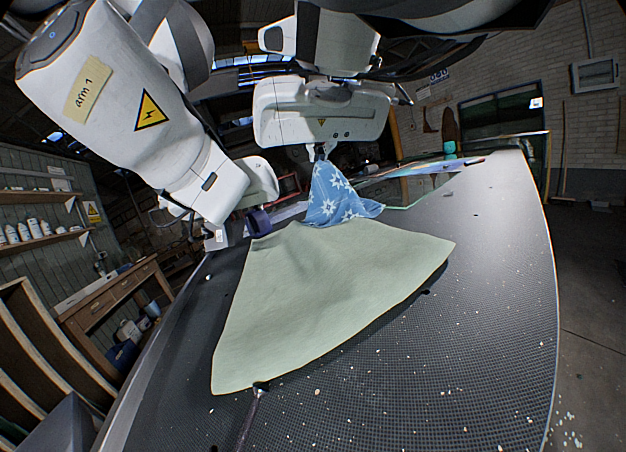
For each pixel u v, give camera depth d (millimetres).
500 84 1111
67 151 1130
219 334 111
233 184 146
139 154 76
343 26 76
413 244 120
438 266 94
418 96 2292
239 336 89
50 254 463
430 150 2606
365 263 117
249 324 100
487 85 1266
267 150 6887
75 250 723
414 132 2738
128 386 54
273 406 56
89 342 433
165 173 106
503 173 230
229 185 145
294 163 7612
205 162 136
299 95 134
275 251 225
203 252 3865
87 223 919
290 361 68
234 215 6138
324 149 244
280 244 247
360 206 249
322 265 131
